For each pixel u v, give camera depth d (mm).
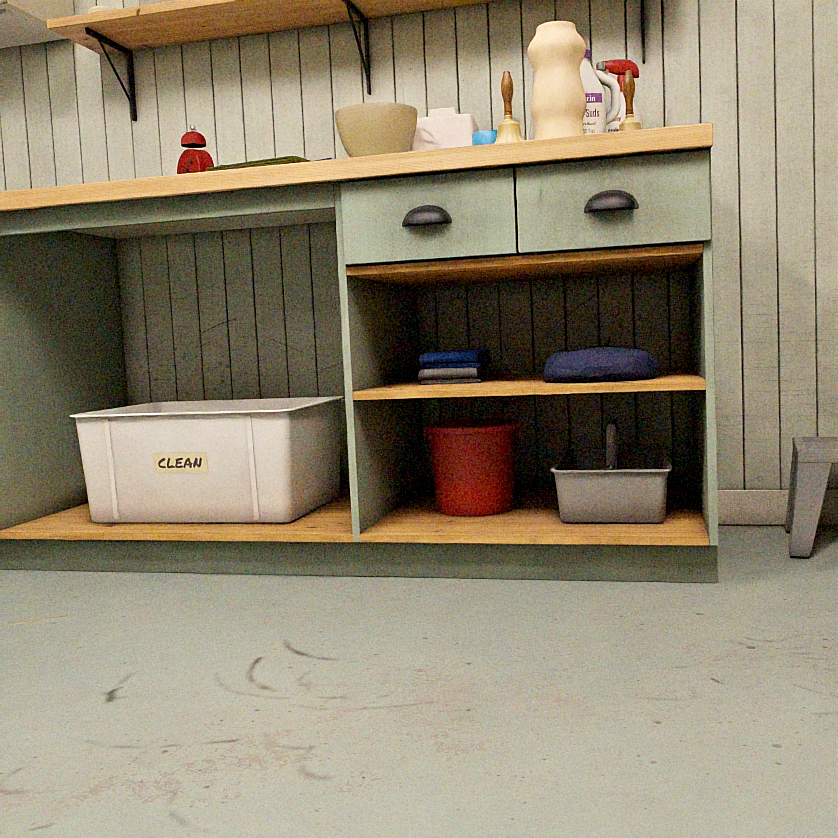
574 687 1356
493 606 1779
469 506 2120
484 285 2493
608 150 1747
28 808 1069
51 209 2094
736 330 2348
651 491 1936
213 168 2078
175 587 2030
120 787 1110
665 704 1280
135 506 2221
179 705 1357
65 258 2497
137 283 2741
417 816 1011
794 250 2298
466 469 2107
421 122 2062
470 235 1852
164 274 2718
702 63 2310
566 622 1660
